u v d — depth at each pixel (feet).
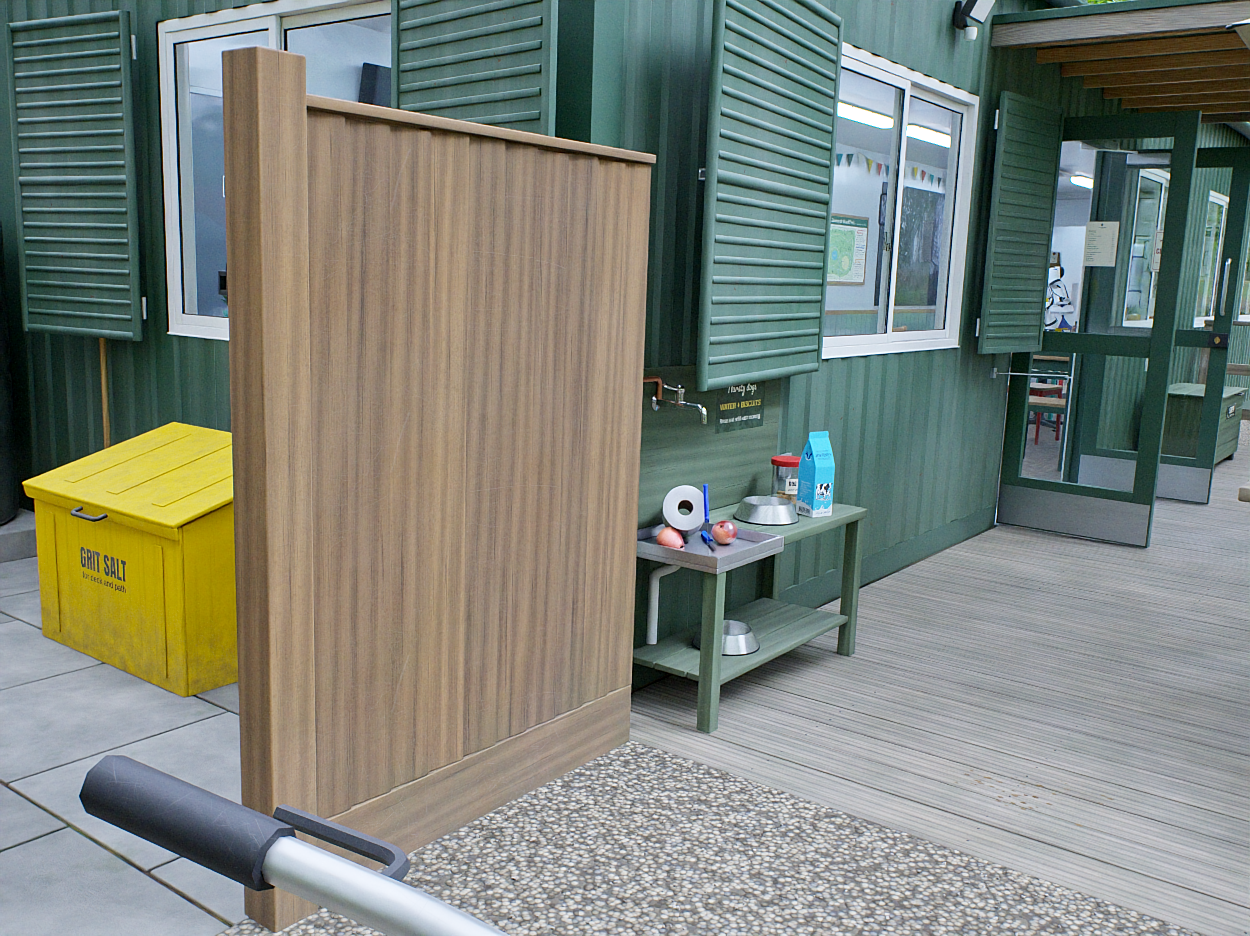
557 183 8.248
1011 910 7.484
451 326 7.597
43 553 11.896
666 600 11.526
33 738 9.577
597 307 8.836
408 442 7.433
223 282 6.499
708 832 8.386
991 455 18.882
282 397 6.450
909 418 15.903
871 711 10.841
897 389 15.419
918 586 15.352
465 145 7.465
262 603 6.597
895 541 16.096
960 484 17.802
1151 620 14.159
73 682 10.854
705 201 9.831
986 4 15.057
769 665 12.026
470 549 8.055
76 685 10.782
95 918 7.024
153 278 13.852
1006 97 16.255
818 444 11.640
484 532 8.130
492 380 7.977
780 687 11.389
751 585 12.879
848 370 14.122
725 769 9.453
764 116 10.647
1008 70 17.091
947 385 16.776
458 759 8.221
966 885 7.775
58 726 9.837
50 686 10.734
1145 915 7.482
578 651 9.208
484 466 8.039
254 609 6.653
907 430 15.904
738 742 10.009
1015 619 13.989
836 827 8.532
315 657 7.063
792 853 8.123
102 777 1.786
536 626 8.758
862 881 7.779
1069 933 7.242
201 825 1.703
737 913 7.335
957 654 12.592
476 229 7.676
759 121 10.518
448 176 7.399
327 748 7.231
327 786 7.275
